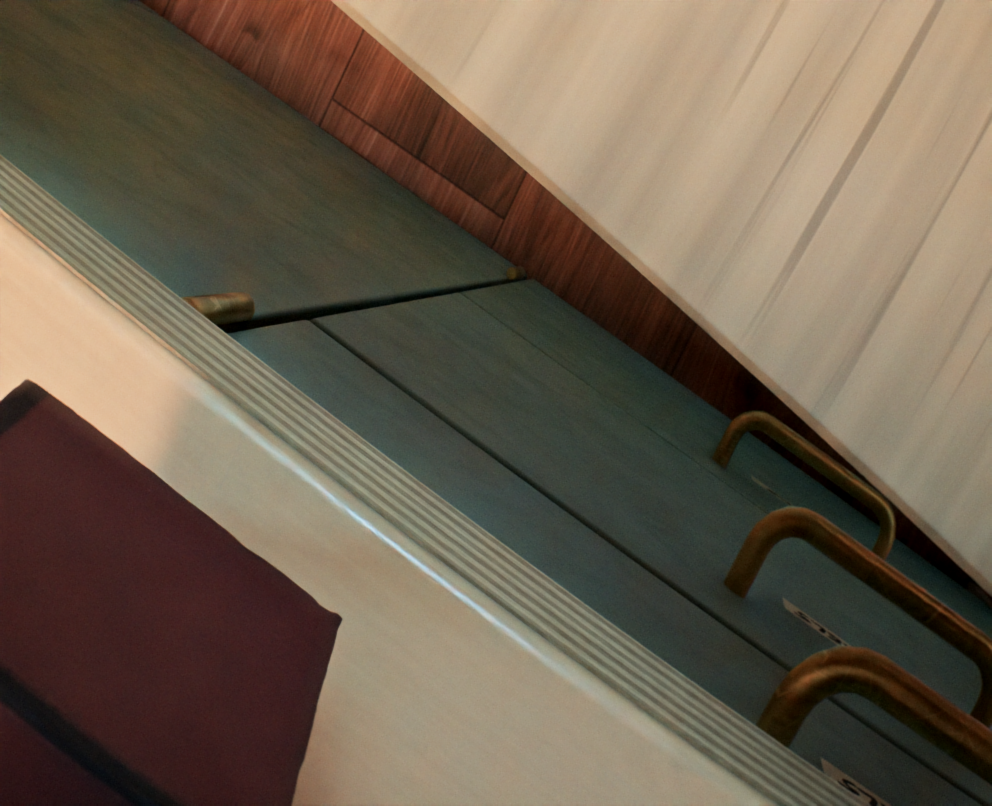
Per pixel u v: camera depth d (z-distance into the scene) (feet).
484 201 3.662
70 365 0.738
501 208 3.649
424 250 2.502
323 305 1.505
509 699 0.669
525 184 3.632
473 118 0.674
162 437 0.722
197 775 0.393
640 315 3.543
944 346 0.606
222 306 1.128
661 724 0.656
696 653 1.113
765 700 1.101
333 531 0.695
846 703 1.259
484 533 0.776
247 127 2.543
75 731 0.374
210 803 0.385
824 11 0.624
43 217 0.804
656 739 0.649
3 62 1.615
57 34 2.113
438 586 0.680
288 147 2.659
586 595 1.080
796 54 0.628
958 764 1.289
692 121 0.642
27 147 1.297
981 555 0.598
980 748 0.852
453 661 0.677
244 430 0.711
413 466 1.123
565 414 1.818
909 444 0.610
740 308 0.634
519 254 3.634
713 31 0.639
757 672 1.172
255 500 0.707
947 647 1.994
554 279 3.607
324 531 0.697
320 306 1.492
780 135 0.630
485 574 0.706
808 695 0.889
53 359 0.741
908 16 0.613
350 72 3.771
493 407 1.560
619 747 0.653
